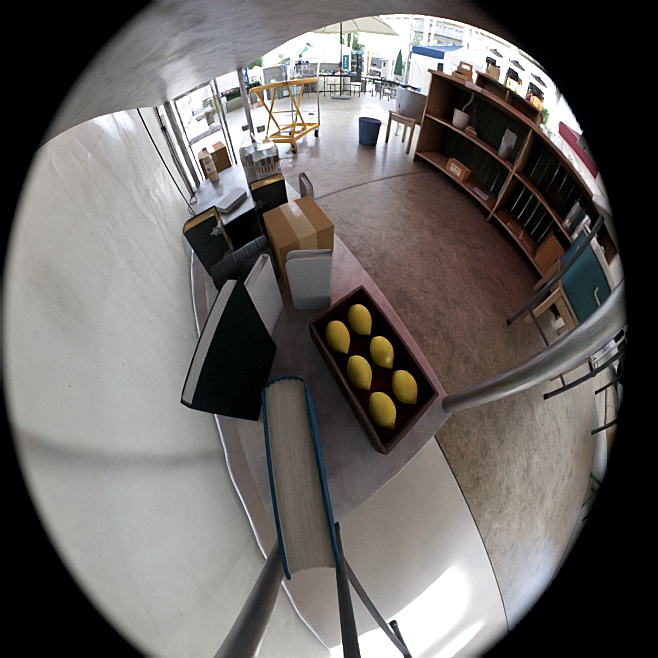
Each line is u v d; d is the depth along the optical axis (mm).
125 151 369
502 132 673
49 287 93
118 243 325
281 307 486
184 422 417
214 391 215
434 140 1289
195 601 132
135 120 415
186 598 123
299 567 112
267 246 435
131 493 168
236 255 428
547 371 110
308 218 429
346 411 385
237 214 715
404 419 358
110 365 229
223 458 526
